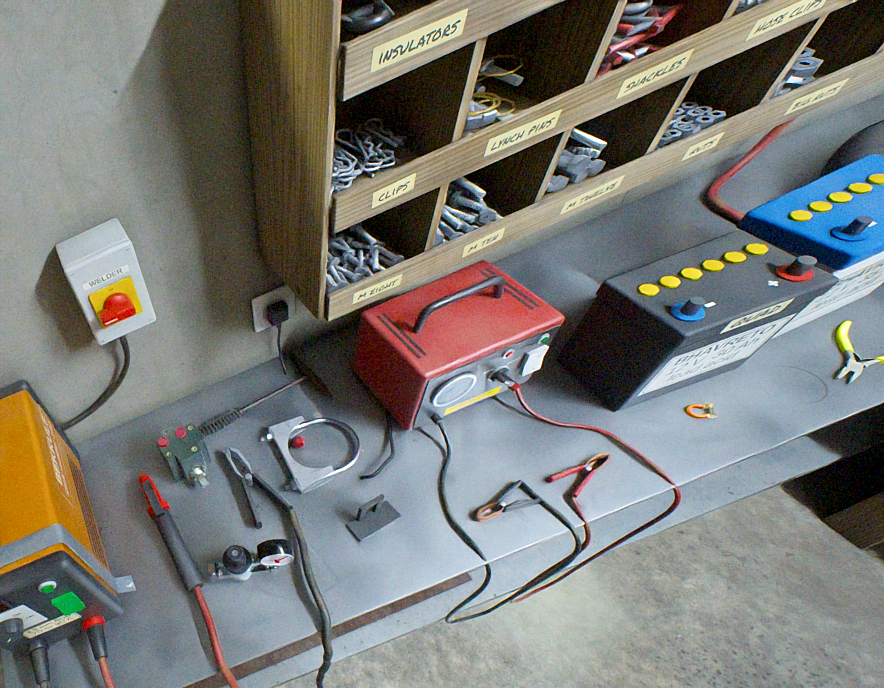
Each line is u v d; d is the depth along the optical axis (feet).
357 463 2.824
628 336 2.352
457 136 1.784
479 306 2.535
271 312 2.937
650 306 2.220
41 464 2.368
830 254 2.158
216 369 3.352
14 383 2.718
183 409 3.399
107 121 1.988
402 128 2.001
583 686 3.853
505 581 3.895
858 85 2.160
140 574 2.821
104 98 1.922
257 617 2.515
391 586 2.420
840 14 2.130
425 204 2.055
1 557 2.116
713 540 4.134
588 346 2.582
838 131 3.155
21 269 2.366
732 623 3.812
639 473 2.390
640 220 3.204
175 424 2.980
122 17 1.748
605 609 4.081
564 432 2.596
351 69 1.466
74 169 2.090
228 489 2.963
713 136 2.131
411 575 2.423
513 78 1.876
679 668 3.755
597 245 3.190
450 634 4.287
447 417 2.825
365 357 2.894
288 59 1.653
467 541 2.437
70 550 2.177
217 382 3.461
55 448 2.756
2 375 2.830
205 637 2.532
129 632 2.655
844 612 3.671
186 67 1.926
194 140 2.147
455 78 1.670
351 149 2.093
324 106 1.569
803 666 3.575
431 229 2.093
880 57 2.072
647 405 2.554
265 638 2.450
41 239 2.281
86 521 2.750
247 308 3.005
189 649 2.522
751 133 2.188
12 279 2.391
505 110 1.985
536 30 1.854
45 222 2.226
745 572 3.960
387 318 2.656
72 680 2.600
